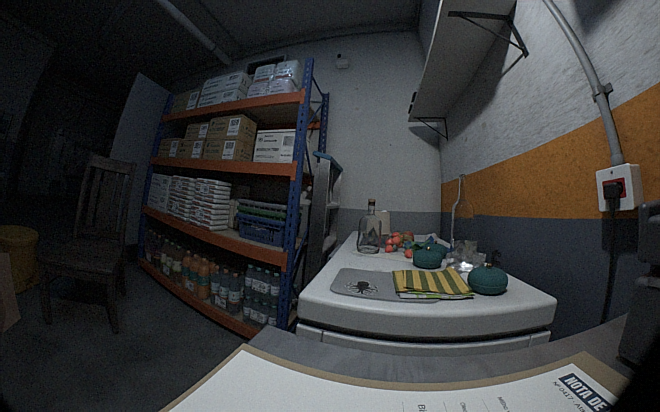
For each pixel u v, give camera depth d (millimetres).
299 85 1545
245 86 1614
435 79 788
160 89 1850
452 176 1002
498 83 506
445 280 339
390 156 1393
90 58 2125
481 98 645
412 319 245
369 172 1417
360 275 431
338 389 80
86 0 1109
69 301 542
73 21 1299
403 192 1293
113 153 1352
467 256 441
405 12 1533
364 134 1508
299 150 1099
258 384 80
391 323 255
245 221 1194
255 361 103
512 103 439
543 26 239
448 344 207
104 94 3074
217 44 2227
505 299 211
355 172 1454
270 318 909
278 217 1120
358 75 1666
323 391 78
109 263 702
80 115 2922
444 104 979
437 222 1150
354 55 1739
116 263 741
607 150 120
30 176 1669
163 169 1966
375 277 415
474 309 215
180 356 618
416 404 57
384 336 259
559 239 220
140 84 1584
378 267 503
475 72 665
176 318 930
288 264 943
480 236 609
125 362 414
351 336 273
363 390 77
